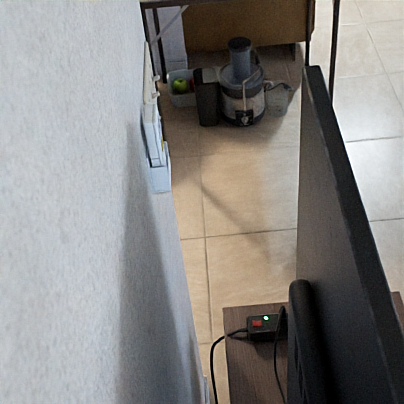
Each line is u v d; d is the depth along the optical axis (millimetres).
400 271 2237
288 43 3265
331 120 727
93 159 524
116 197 622
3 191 298
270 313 1471
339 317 703
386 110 2850
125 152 713
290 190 2550
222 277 2276
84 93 513
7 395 278
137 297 699
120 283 597
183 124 2888
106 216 558
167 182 946
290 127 2818
